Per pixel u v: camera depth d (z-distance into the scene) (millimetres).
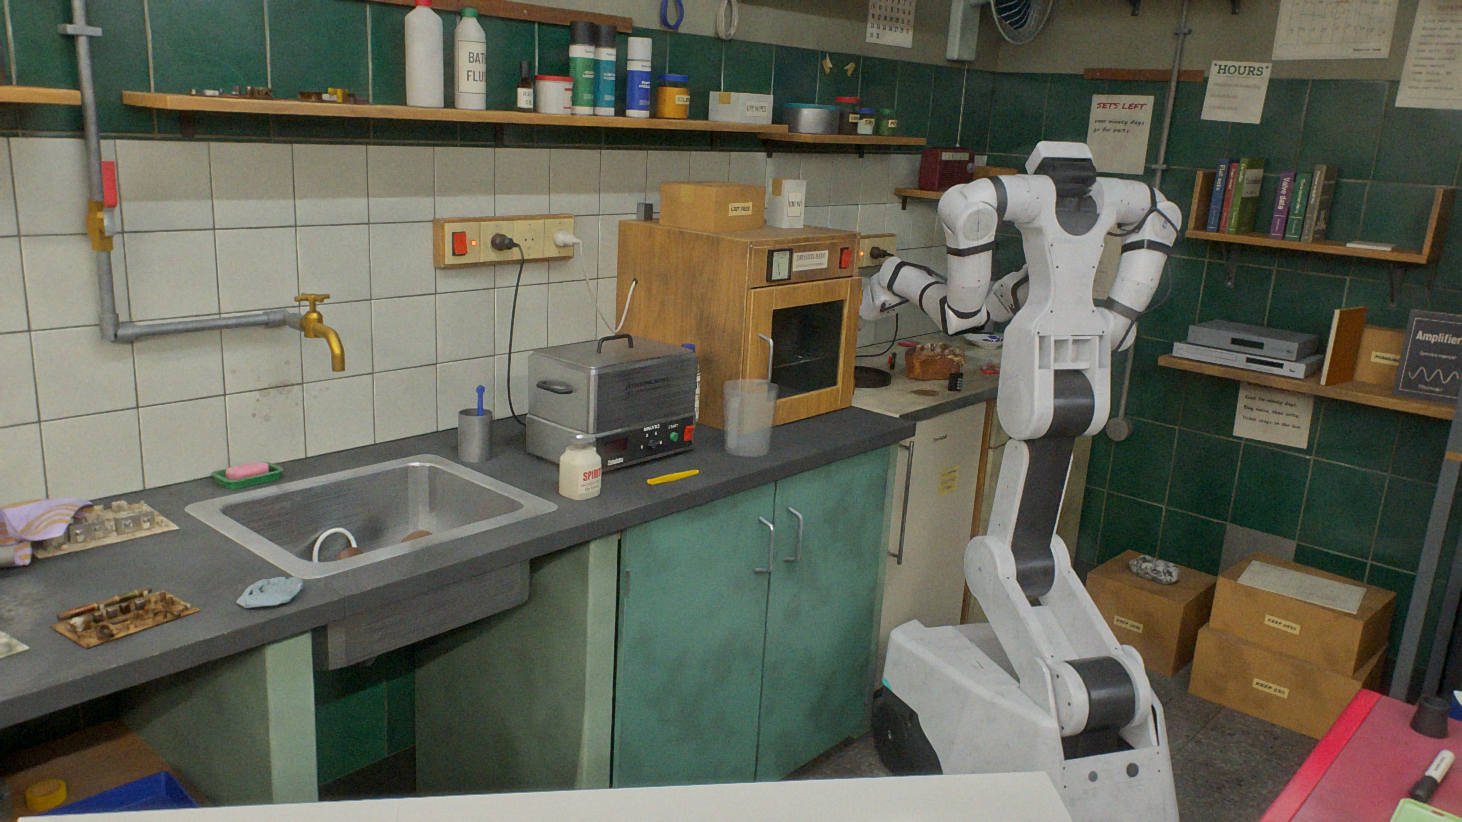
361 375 2285
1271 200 3359
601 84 2477
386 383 2330
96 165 1808
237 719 1718
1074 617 2607
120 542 1783
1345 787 1328
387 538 2228
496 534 1902
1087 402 2485
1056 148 2467
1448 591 3176
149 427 1993
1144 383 3698
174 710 1884
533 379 2254
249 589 1600
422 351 2379
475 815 1244
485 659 2348
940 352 3172
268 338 2120
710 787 1311
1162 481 3711
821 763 2840
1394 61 3102
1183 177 3514
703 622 2326
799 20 3054
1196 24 3420
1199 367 3307
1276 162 3334
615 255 2731
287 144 2068
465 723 2438
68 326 1862
